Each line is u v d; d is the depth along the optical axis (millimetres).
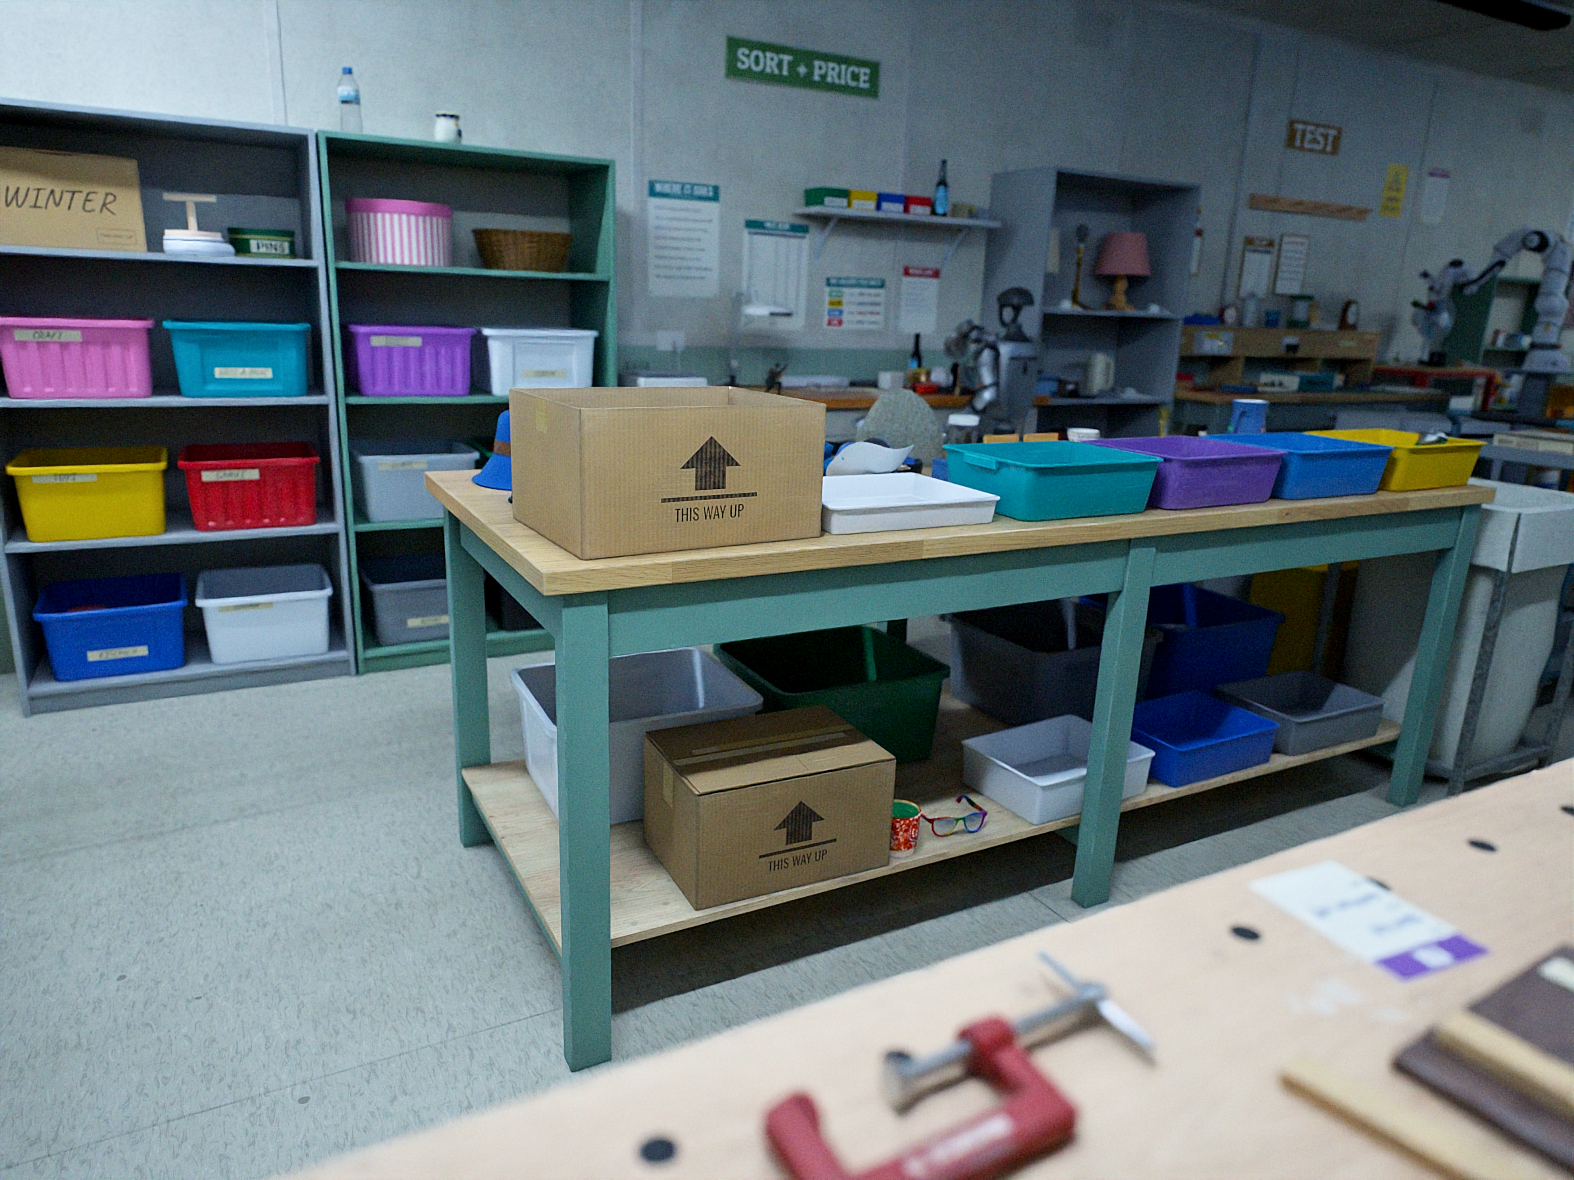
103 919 2093
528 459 1701
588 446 1504
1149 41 4904
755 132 4103
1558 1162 439
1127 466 2017
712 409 1593
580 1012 1708
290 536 3656
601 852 1651
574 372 3576
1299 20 5113
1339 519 2364
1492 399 6120
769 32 4029
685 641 1637
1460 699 2849
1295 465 2275
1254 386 5009
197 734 2956
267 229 3181
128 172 2895
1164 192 4920
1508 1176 424
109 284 3229
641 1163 426
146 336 2977
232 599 3221
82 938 2030
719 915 1854
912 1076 460
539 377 3526
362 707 3191
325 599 3367
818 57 4139
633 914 1829
